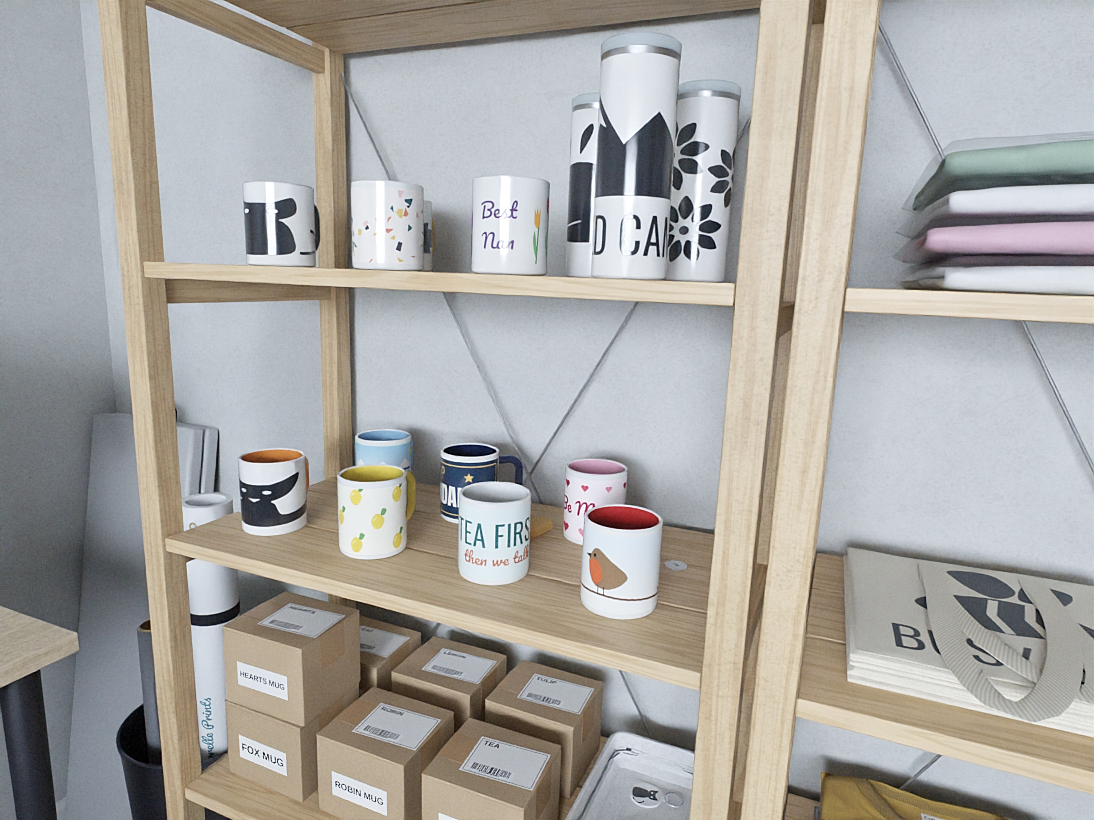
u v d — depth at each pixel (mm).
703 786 623
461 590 753
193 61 1212
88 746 1393
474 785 807
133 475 1340
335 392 1140
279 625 930
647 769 993
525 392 1064
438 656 1074
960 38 773
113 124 776
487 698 974
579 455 1045
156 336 827
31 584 1333
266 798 924
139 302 807
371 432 1063
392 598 736
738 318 542
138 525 1335
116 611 1360
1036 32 746
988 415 824
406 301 1121
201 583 1098
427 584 764
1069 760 514
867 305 508
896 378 857
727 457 564
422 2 840
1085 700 530
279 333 1239
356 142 1108
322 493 1060
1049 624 647
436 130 1048
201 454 1306
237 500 1353
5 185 1218
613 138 622
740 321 542
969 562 859
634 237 631
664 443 989
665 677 624
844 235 503
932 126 798
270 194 811
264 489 868
